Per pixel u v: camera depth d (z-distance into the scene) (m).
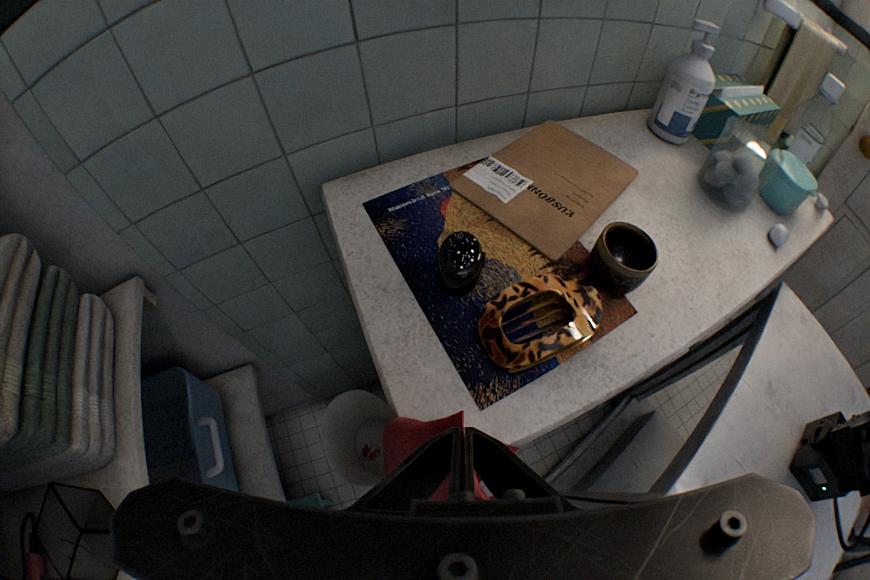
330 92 0.332
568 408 0.260
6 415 0.145
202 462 0.493
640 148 0.422
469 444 0.094
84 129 0.224
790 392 0.315
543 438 1.006
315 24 0.263
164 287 0.456
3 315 0.170
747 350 0.381
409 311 0.311
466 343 0.292
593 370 0.274
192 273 0.455
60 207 0.269
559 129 0.434
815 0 0.293
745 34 0.395
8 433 0.143
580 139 0.422
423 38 0.315
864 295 0.541
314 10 0.251
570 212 0.355
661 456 0.723
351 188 0.394
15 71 0.129
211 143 0.318
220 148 0.328
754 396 0.323
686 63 0.332
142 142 0.274
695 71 0.327
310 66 0.299
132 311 0.372
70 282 0.293
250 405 0.682
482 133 0.459
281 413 1.079
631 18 0.347
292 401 1.041
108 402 0.295
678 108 0.379
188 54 0.231
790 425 0.293
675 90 0.365
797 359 0.336
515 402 0.265
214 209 0.389
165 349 0.575
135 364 0.341
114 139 0.253
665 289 0.308
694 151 0.424
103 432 0.270
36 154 0.207
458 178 0.386
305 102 0.330
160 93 0.246
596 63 0.406
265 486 0.596
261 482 0.600
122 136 0.257
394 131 0.407
